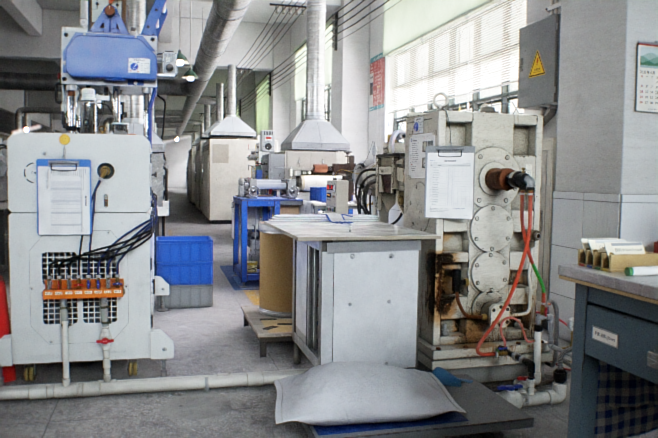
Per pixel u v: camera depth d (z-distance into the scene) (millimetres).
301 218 3423
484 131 2969
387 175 3909
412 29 7049
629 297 1146
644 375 1103
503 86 5454
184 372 3095
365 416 2212
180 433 2362
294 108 13440
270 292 3769
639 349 1116
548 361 3364
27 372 2834
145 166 2855
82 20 3693
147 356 2916
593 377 1282
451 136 3008
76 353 2833
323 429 2179
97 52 3108
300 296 3101
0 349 2737
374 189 4459
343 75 8522
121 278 2817
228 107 12998
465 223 2977
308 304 2937
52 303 2909
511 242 3132
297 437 2349
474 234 2971
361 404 2226
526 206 3131
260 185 5579
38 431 2340
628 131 3331
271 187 5609
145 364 3210
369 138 8624
